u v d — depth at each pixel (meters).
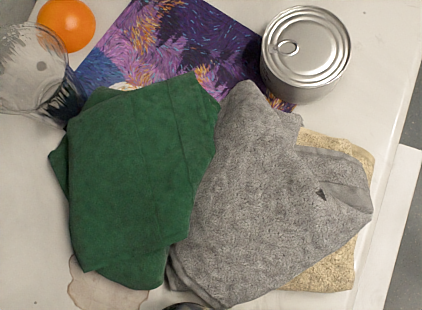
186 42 0.604
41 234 0.562
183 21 0.610
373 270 0.555
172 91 0.530
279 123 0.506
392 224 0.566
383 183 0.560
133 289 0.528
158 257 0.509
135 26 0.611
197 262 0.496
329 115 0.578
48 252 0.557
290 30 0.542
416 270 1.347
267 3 0.613
